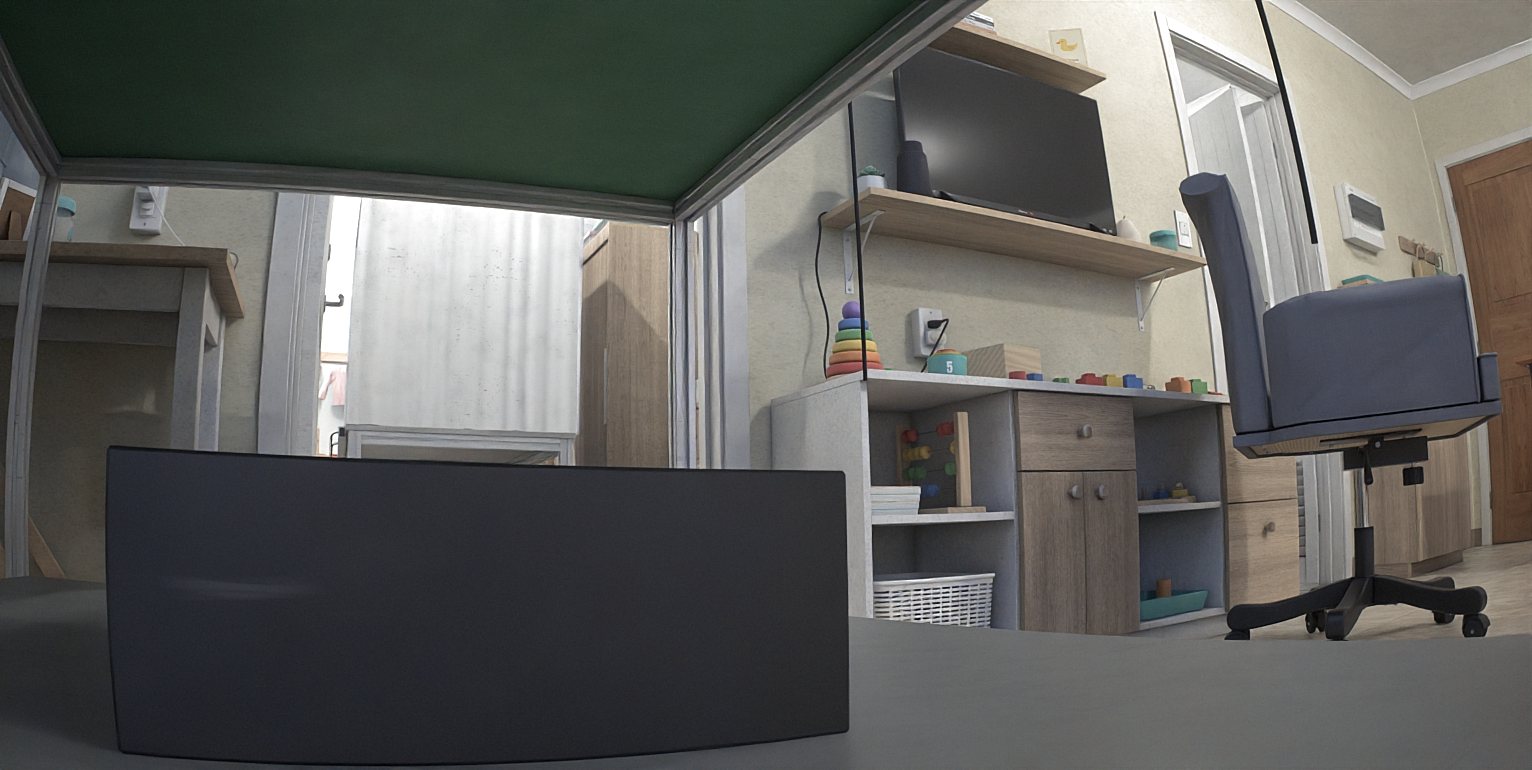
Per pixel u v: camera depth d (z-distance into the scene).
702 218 2.198
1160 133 2.904
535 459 4.095
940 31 0.917
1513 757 0.176
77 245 1.212
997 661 0.565
